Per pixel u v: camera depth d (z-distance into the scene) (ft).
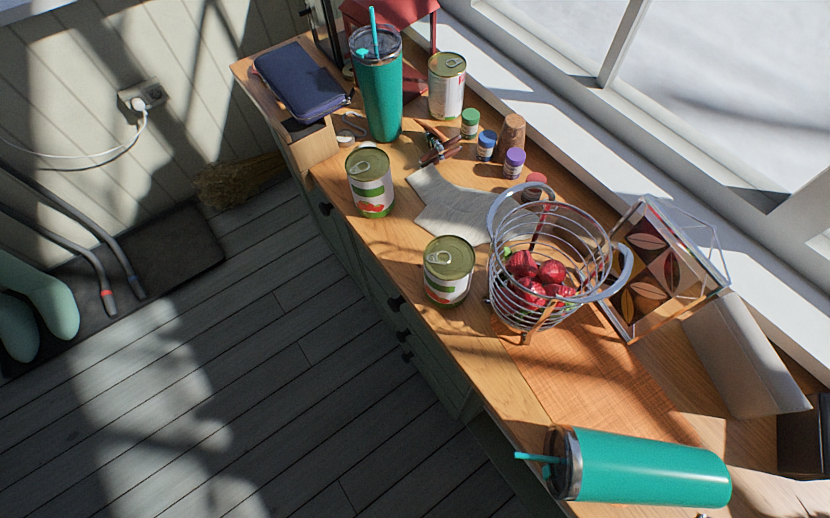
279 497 3.986
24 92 3.844
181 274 5.196
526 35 2.658
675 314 1.654
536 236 1.884
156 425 4.336
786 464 1.673
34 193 4.541
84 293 5.098
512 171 2.413
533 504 3.579
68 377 4.606
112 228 5.436
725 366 1.778
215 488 4.037
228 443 4.233
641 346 1.975
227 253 5.346
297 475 4.075
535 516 3.535
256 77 3.012
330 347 4.702
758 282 1.938
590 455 1.497
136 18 3.947
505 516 3.866
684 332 2.003
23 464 4.183
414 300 2.120
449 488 3.989
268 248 5.368
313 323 4.848
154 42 4.181
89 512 3.963
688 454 1.552
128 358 4.696
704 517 1.623
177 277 5.177
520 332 1.927
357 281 4.487
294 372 4.573
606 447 1.526
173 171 5.365
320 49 3.084
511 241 2.278
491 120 2.739
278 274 5.178
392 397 4.417
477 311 2.082
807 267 1.912
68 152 4.445
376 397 4.421
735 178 2.052
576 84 2.447
